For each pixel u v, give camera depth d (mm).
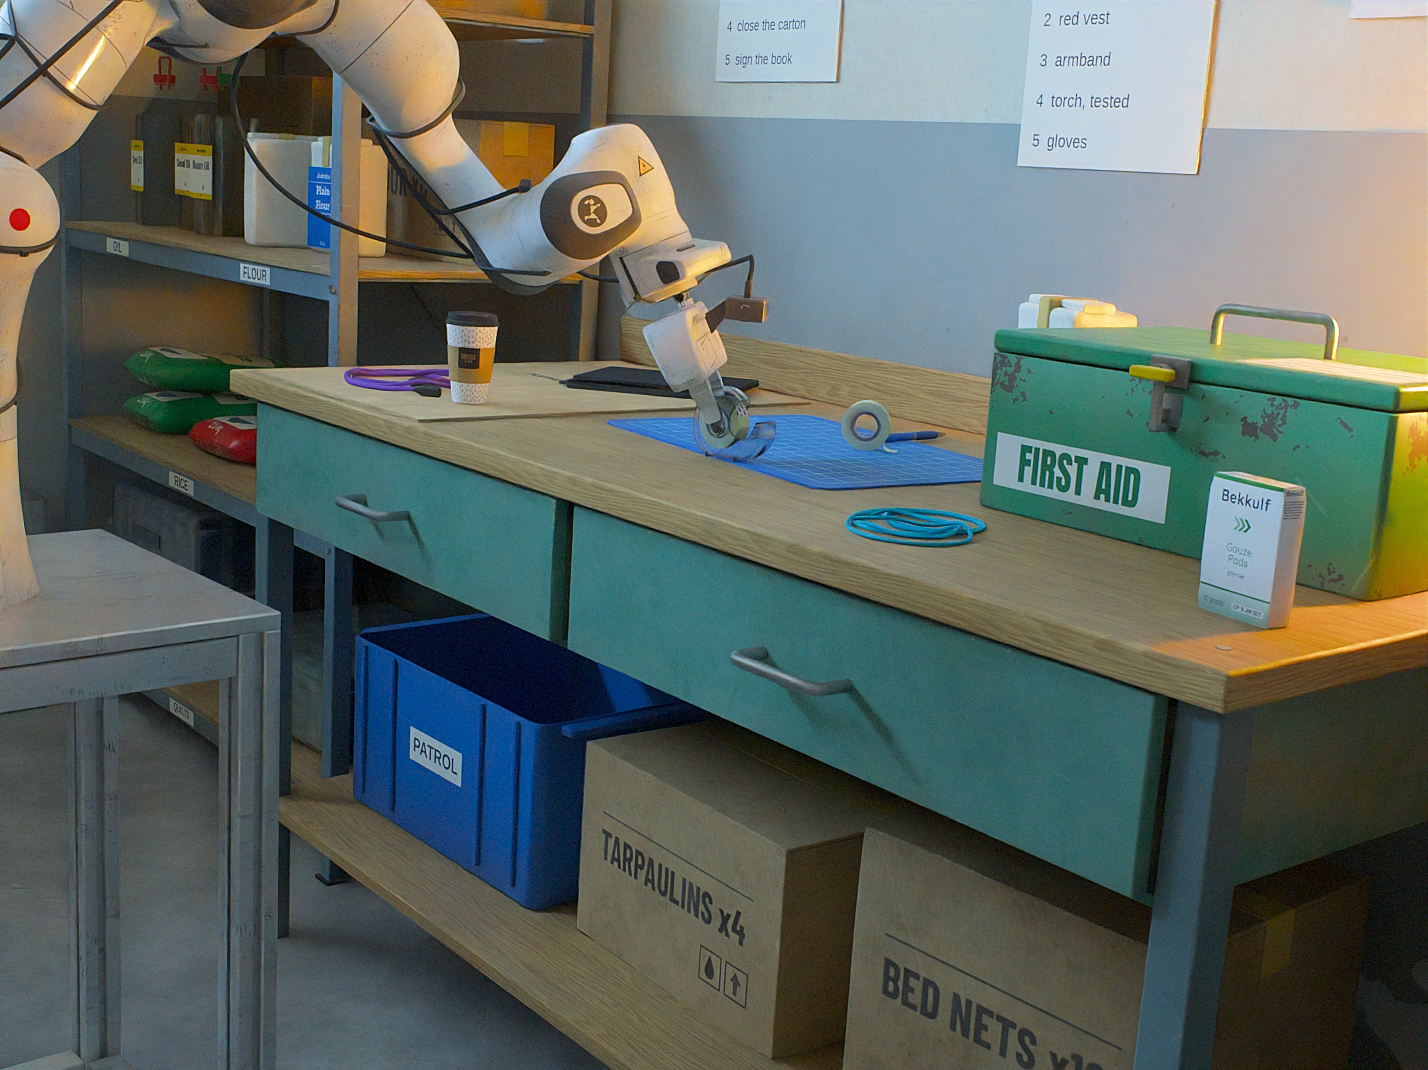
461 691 2225
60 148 1527
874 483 1763
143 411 3363
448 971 2453
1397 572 1390
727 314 1819
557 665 2678
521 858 2147
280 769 2466
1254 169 1872
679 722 2232
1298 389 1407
